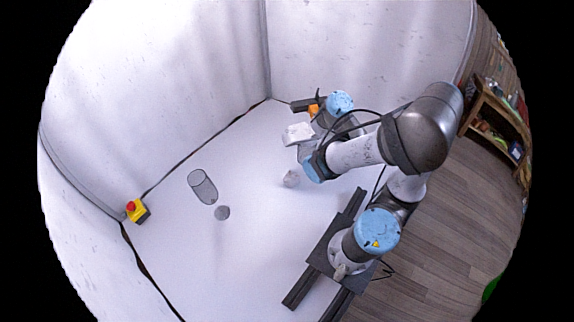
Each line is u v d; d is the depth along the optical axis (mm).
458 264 975
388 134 192
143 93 484
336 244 421
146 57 433
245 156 752
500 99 1181
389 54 522
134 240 508
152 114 546
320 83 779
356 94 698
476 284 780
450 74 422
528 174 968
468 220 1203
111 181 486
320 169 332
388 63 545
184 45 519
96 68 313
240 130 857
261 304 411
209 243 523
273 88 973
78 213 303
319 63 713
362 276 410
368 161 256
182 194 638
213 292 427
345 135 388
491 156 1682
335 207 596
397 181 330
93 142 396
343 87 730
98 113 372
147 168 603
